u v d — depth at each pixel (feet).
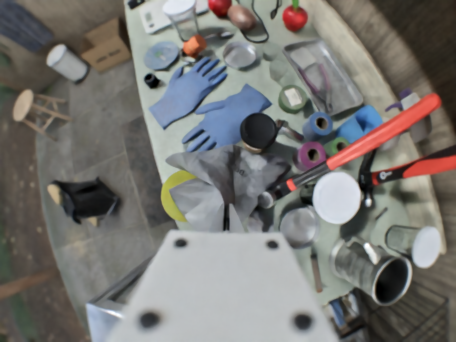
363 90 1.202
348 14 1.024
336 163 0.826
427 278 0.956
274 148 1.251
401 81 0.886
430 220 0.872
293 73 1.338
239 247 0.238
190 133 1.261
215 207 0.626
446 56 0.528
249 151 1.127
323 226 1.146
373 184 1.013
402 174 0.764
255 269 0.192
